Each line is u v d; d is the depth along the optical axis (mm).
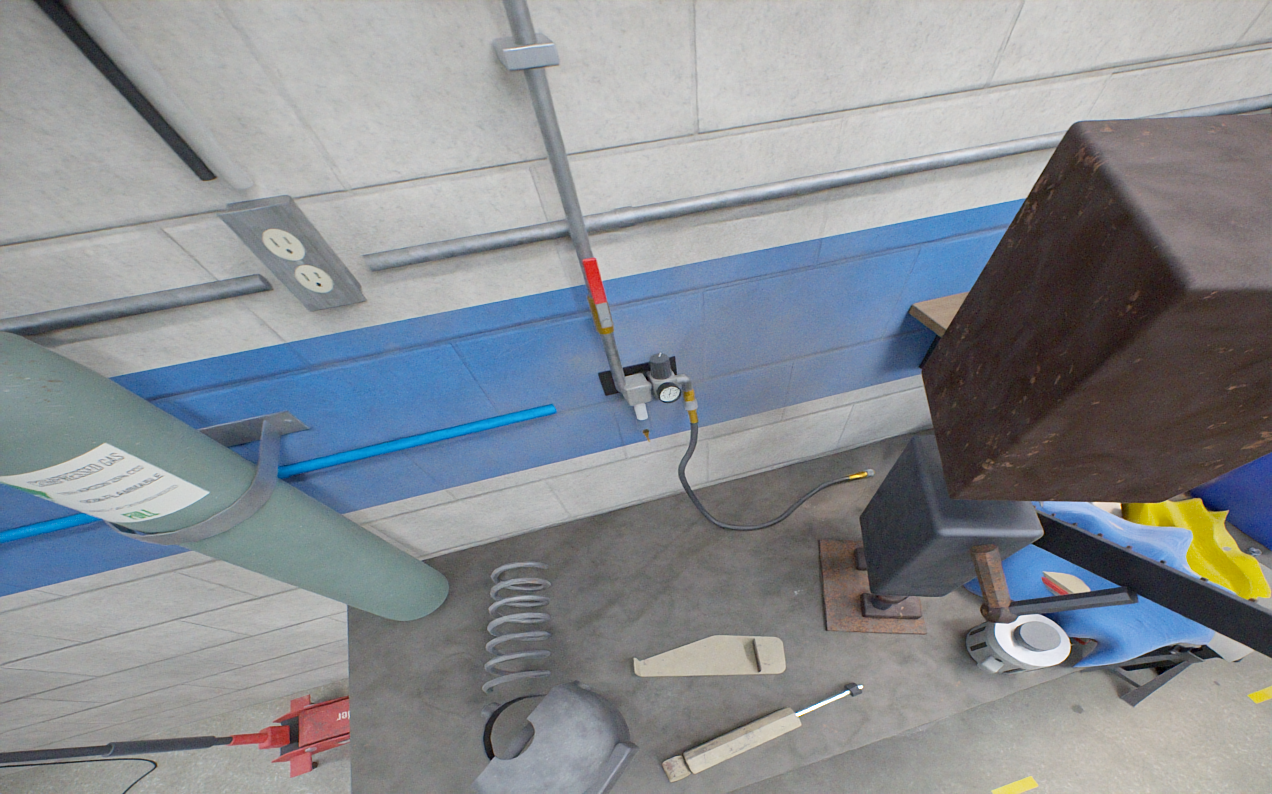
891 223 711
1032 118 629
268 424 694
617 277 658
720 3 442
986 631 898
